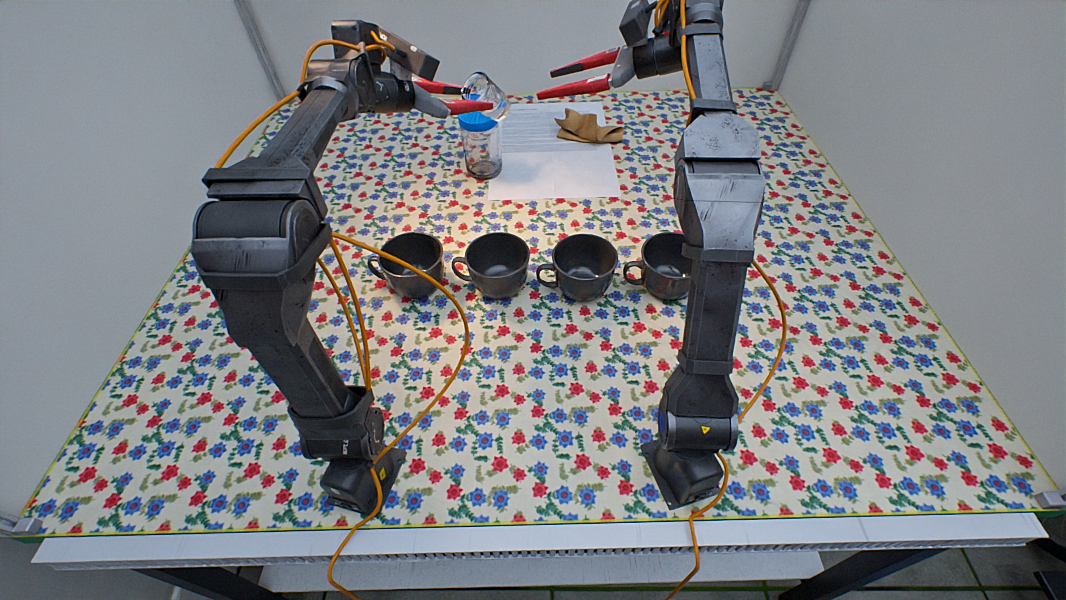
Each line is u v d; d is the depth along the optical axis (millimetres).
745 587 1394
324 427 543
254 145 1262
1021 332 711
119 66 856
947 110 827
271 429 747
